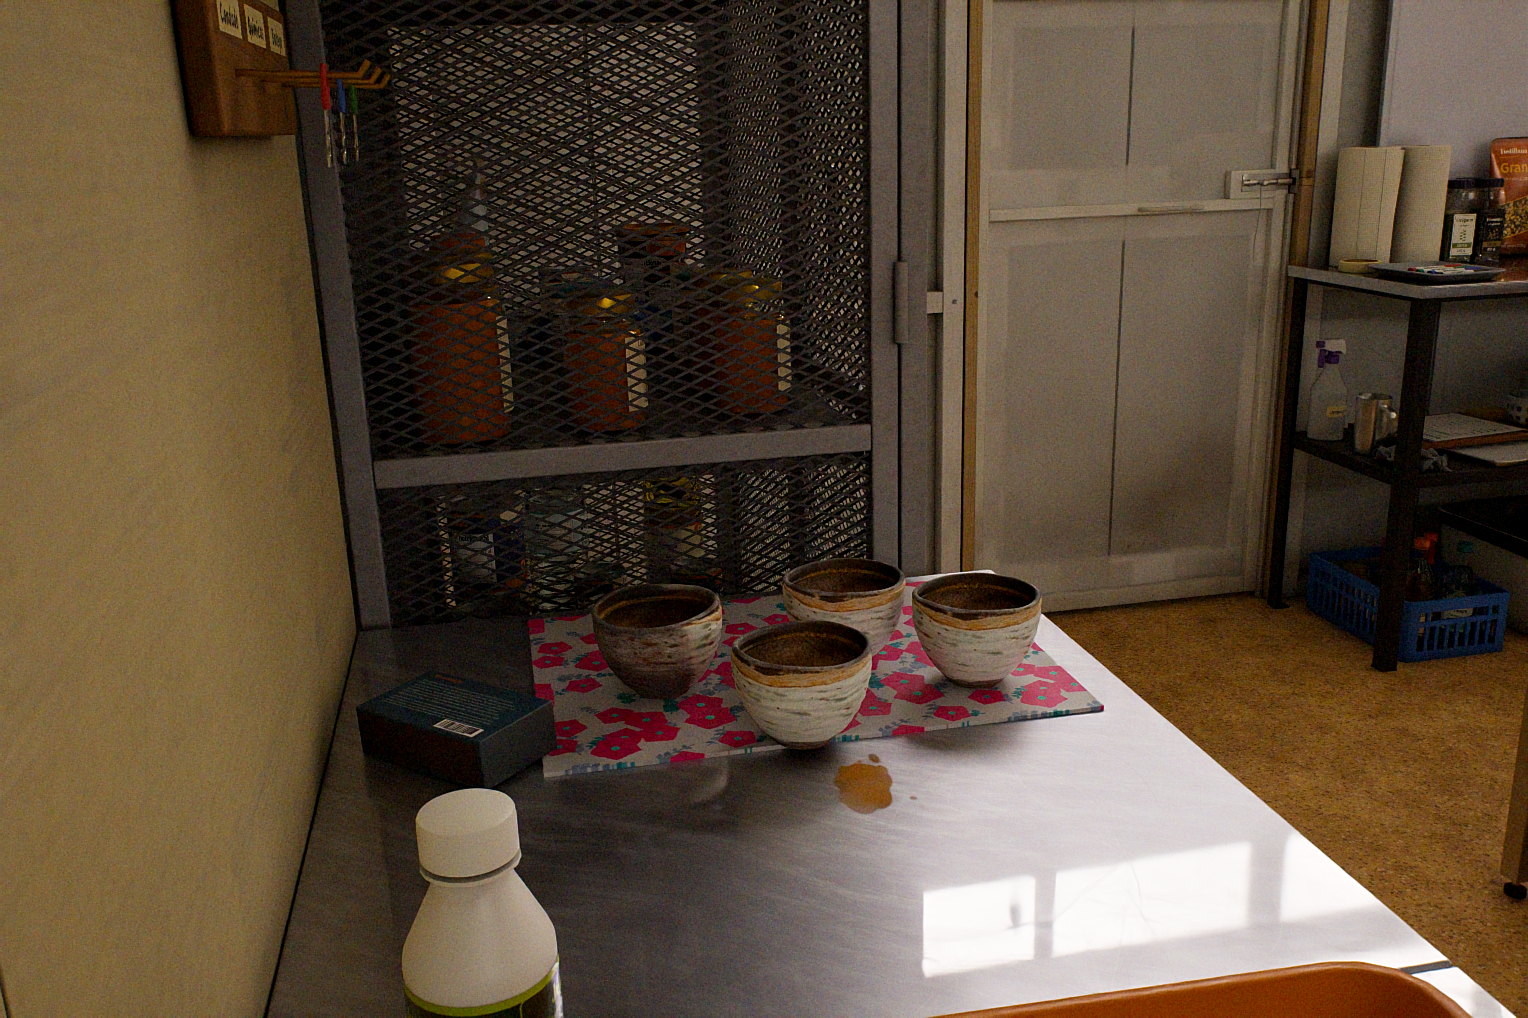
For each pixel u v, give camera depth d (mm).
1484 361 3556
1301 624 3385
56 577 387
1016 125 3142
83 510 417
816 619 937
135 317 497
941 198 3097
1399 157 3121
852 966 632
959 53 2996
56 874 366
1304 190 3256
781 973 628
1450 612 3199
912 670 962
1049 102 3143
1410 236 3190
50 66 423
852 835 748
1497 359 3563
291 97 847
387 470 1107
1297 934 646
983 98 3081
